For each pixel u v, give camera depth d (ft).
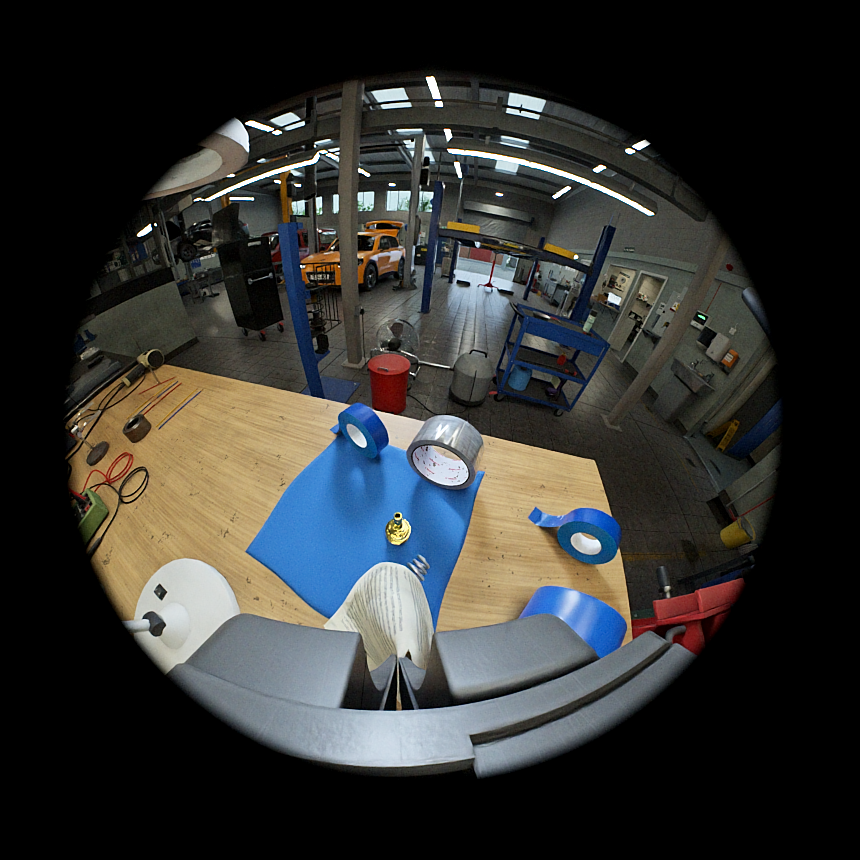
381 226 34.206
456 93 7.514
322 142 15.036
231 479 0.976
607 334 14.251
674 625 0.505
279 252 17.064
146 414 1.174
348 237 4.458
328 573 0.758
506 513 1.044
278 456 1.137
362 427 1.023
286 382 6.377
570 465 1.309
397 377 4.948
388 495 1.062
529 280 20.420
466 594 0.758
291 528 0.866
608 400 7.881
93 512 0.461
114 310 3.684
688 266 5.846
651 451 5.818
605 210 12.568
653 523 3.815
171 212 5.249
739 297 3.411
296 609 0.629
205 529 0.751
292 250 3.019
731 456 6.224
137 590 0.415
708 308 5.190
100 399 1.177
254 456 1.109
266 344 8.293
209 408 1.333
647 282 14.495
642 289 15.208
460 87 6.758
